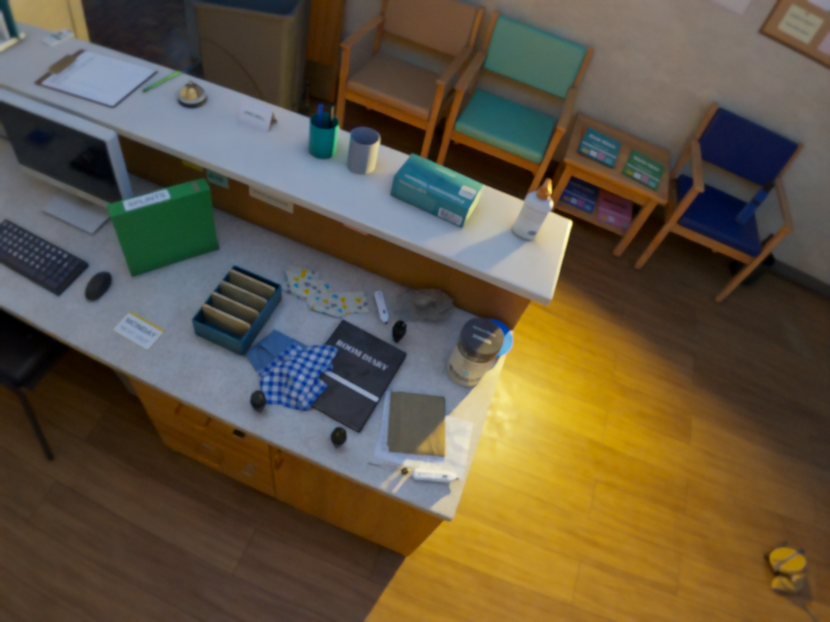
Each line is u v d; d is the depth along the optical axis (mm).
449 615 1812
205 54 2482
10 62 1485
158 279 1513
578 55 2693
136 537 1752
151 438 1968
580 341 2652
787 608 2014
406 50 3118
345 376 1428
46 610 1541
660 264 3115
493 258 1366
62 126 1306
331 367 1430
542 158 2749
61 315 1381
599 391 2499
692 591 2005
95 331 1377
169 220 1420
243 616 1682
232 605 1695
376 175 1465
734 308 3030
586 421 2389
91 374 2060
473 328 1398
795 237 3082
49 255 1458
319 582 1797
